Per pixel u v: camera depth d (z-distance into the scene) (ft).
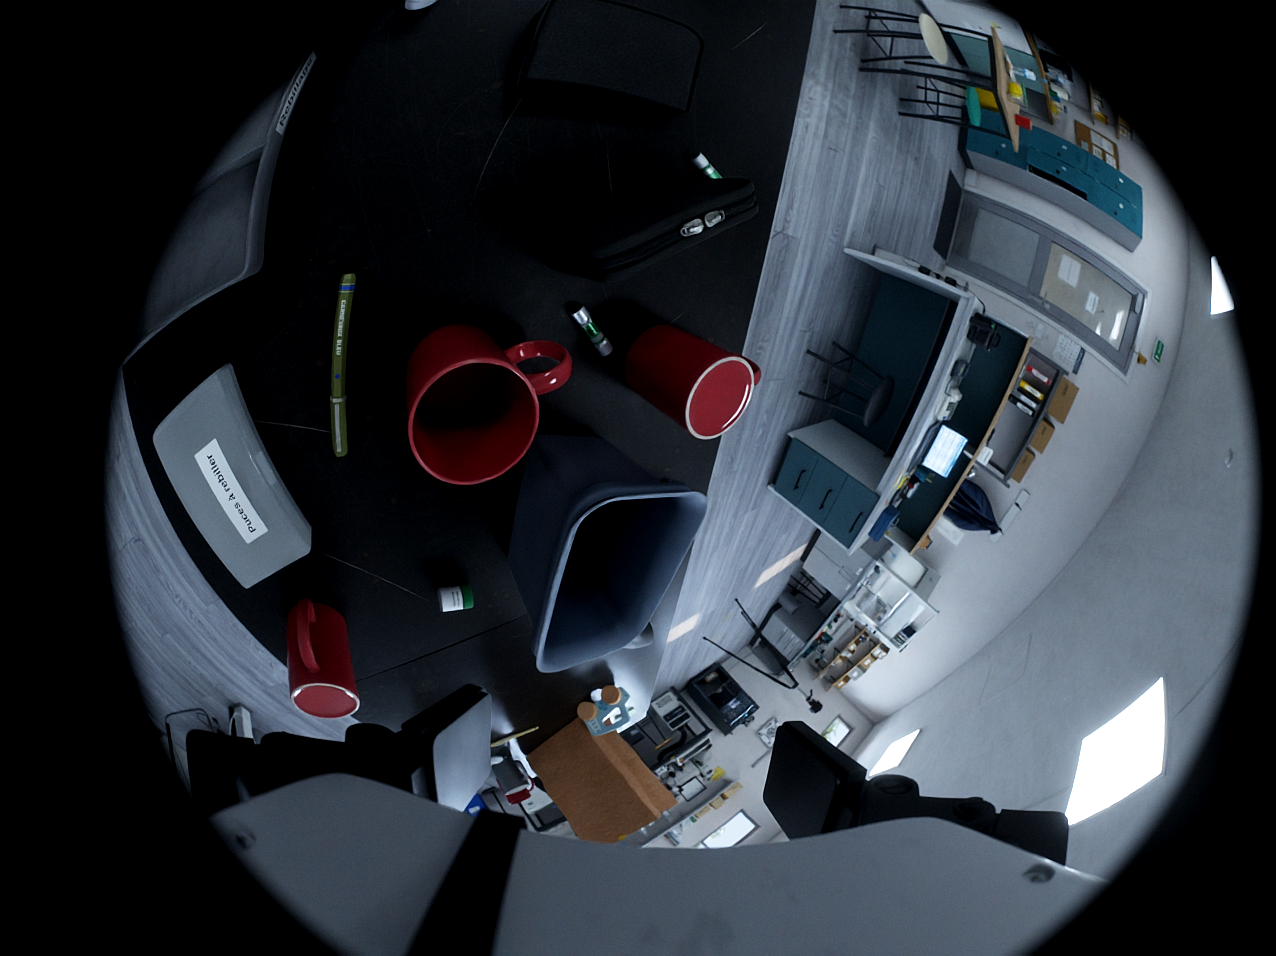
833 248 4.757
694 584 8.822
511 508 1.155
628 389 1.186
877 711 15.093
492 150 0.478
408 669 1.196
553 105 0.464
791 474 7.393
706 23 0.383
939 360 4.393
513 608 1.445
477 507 1.059
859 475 6.380
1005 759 4.037
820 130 3.044
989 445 8.872
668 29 0.343
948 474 5.858
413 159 0.378
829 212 4.195
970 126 2.372
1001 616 9.412
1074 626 4.871
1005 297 6.803
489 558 1.207
